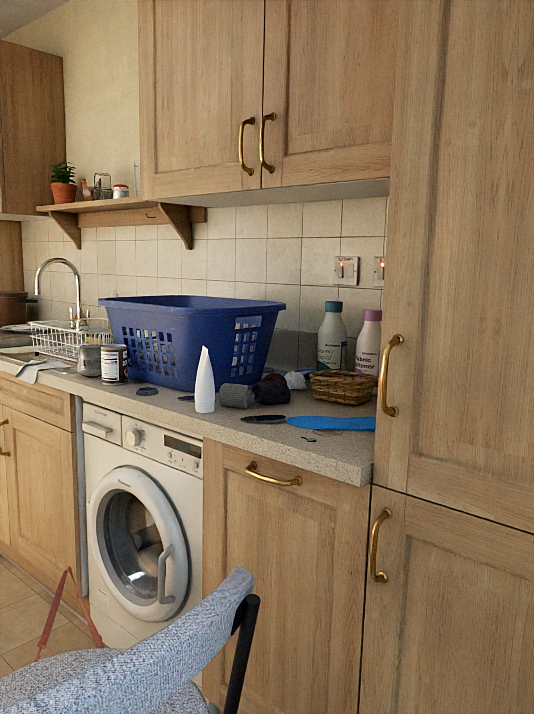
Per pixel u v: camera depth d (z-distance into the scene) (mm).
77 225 2712
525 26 813
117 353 1665
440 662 1021
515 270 859
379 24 1241
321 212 1786
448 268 929
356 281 1714
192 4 1615
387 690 1105
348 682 1169
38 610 2116
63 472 1897
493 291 885
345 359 1710
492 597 942
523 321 860
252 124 1512
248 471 1238
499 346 888
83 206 2381
